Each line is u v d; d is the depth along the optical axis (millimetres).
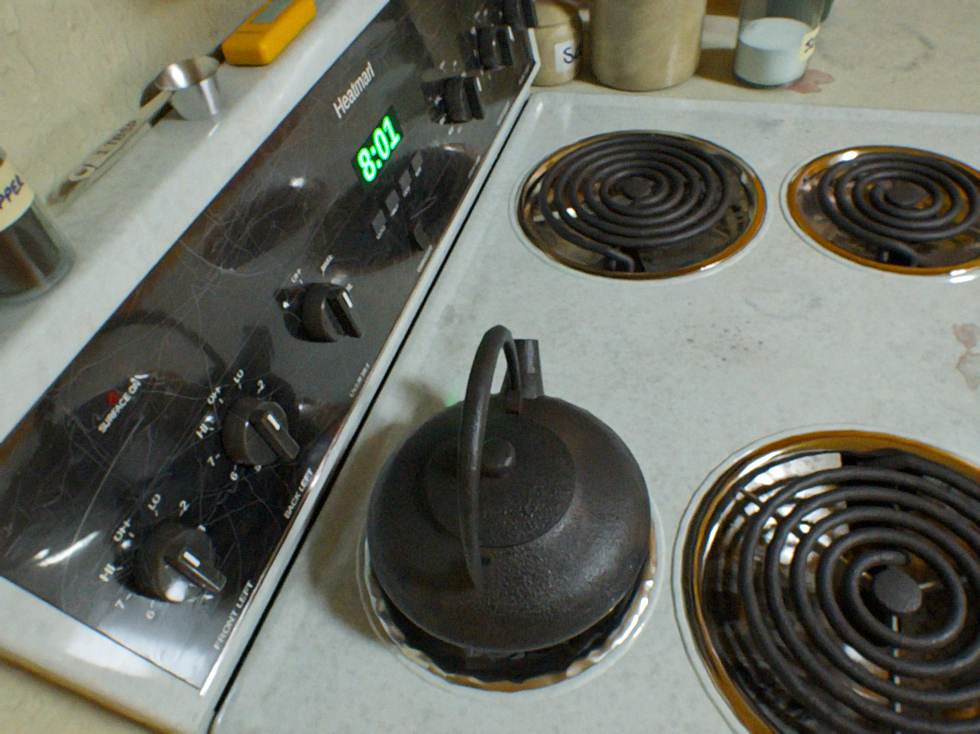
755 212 645
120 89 368
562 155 749
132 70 373
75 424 296
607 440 427
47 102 329
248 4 452
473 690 404
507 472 380
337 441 480
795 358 533
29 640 284
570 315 592
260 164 390
